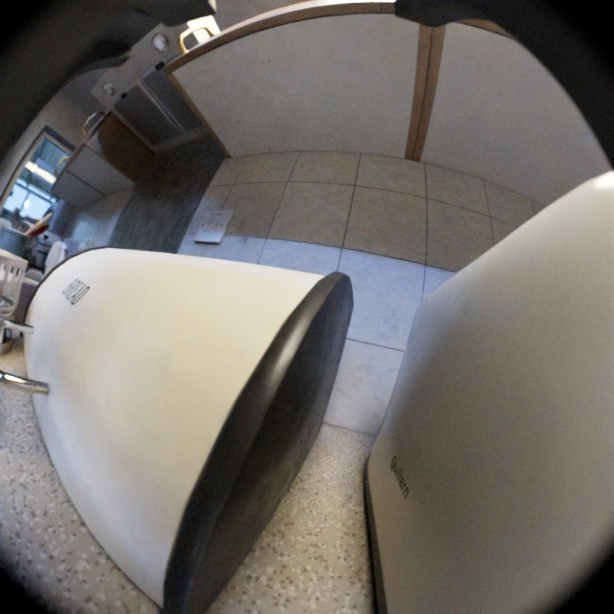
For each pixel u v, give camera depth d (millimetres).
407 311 309
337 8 102
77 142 881
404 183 354
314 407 129
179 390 55
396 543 51
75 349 69
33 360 76
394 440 122
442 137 269
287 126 363
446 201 325
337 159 405
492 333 59
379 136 330
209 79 243
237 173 472
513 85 100
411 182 351
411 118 260
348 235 360
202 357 64
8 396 51
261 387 52
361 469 173
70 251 829
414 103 227
